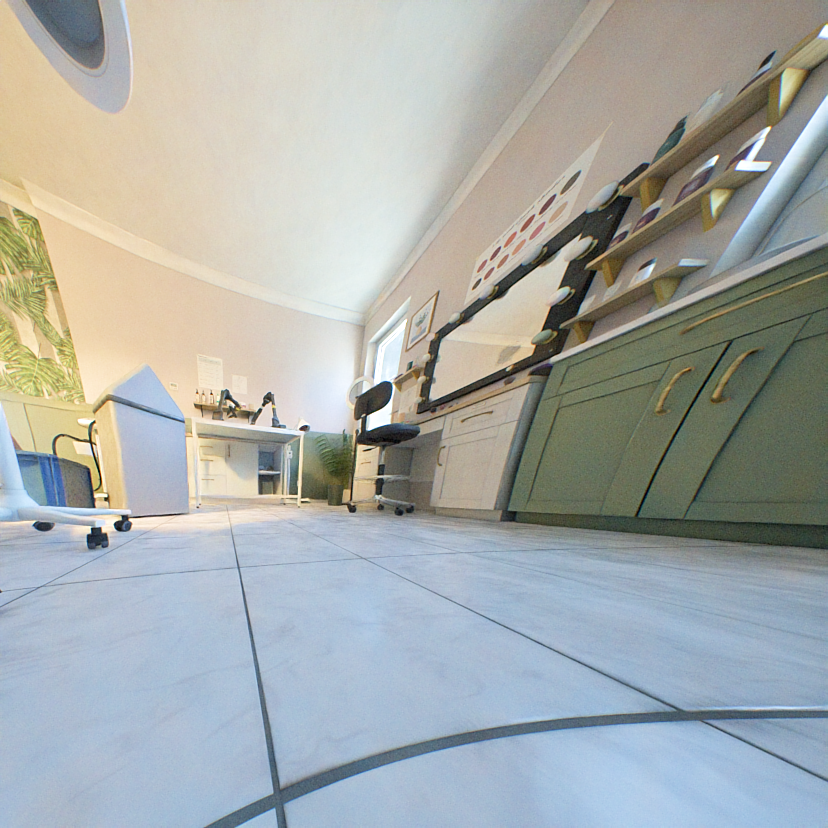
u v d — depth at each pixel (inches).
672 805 5.77
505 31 61.57
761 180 44.50
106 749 5.63
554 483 43.79
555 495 43.68
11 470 22.56
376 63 61.57
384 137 69.03
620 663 9.47
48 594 13.08
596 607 13.58
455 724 6.33
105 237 88.83
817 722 8.49
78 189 81.22
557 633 10.79
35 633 9.80
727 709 8.35
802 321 32.17
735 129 46.92
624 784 5.89
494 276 68.46
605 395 40.22
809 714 8.79
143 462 44.44
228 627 9.74
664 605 14.64
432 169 74.66
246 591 13.16
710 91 49.37
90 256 88.77
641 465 37.39
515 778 5.53
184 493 52.03
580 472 41.55
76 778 5.24
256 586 13.86
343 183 74.88
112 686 7.12
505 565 19.84
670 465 35.94
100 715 6.34
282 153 70.15
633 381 38.42
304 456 121.61
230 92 63.76
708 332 35.40
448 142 71.25
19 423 92.37
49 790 5.15
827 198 43.42
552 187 61.85
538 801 5.29
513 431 47.31
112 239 89.22
